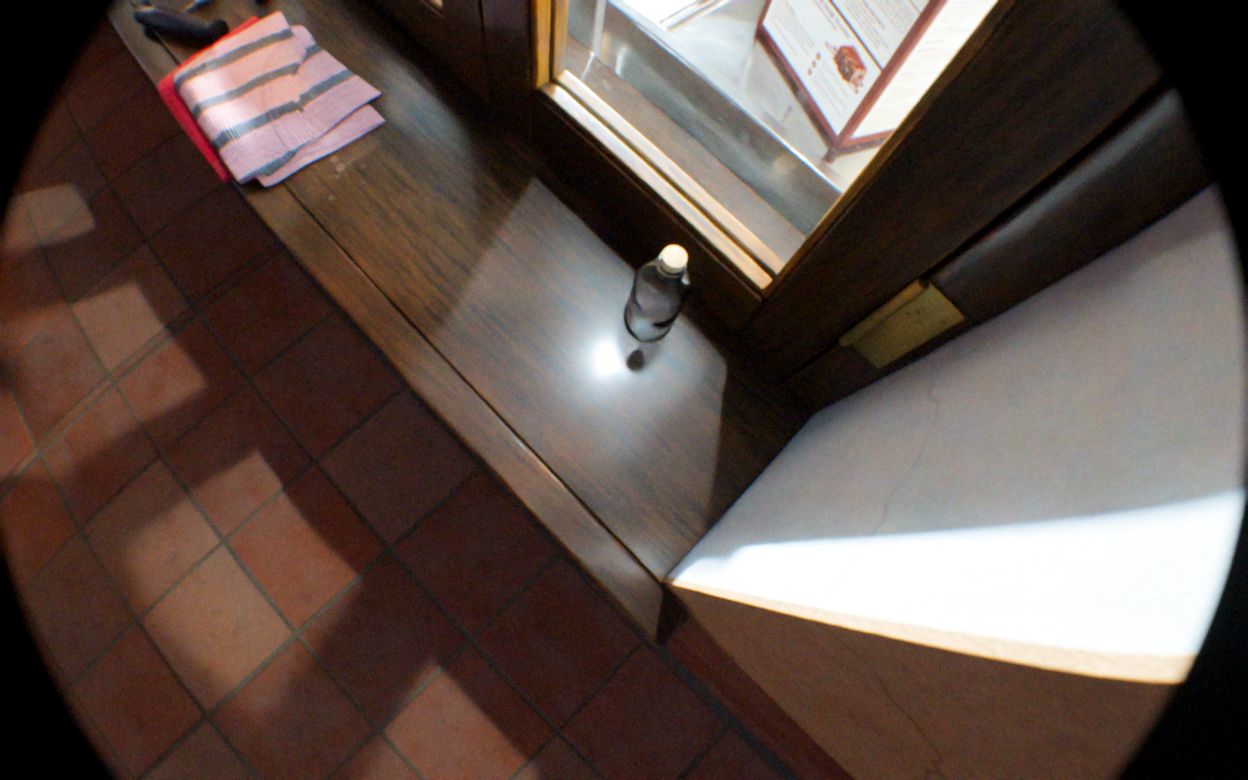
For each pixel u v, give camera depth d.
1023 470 0.133
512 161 0.462
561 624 1.249
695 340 0.435
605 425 0.407
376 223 0.431
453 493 1.305
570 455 0.397
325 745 1.113
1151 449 0.097
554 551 1.294
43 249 1.340
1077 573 0.091
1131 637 0.070
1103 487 0.102
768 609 0.201
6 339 1.251
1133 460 0.099
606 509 0.390
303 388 1.329
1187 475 0.083
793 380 0.417
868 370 0.344
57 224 1.364
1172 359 0.110
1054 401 0.145
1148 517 0.085
